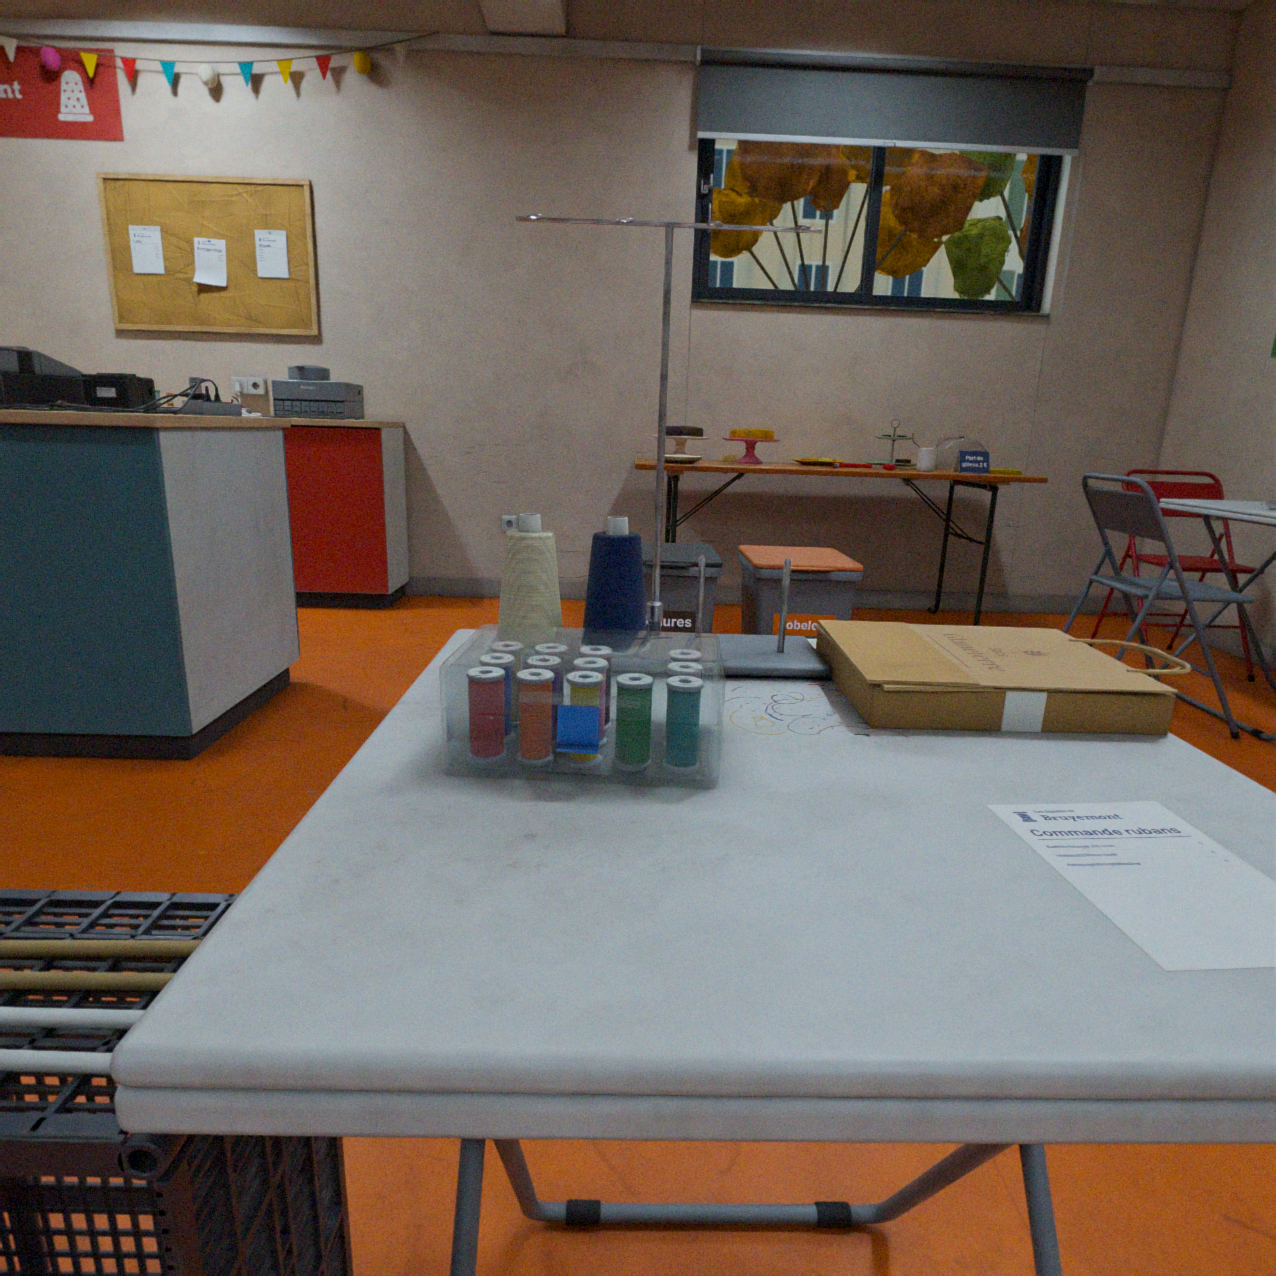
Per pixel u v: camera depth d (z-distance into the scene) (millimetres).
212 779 2066
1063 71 3705
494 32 3682
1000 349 4087
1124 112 3824
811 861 401
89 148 3783
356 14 3667
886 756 534
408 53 3710
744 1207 946
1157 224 3951
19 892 571
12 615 2037
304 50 3699
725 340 4053
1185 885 389
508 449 4169
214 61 3659
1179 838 435
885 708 579
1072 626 4132
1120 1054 281
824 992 307
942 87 3751
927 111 3772
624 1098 276
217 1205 440
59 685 2085
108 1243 900
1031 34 3735
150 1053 268
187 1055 268
